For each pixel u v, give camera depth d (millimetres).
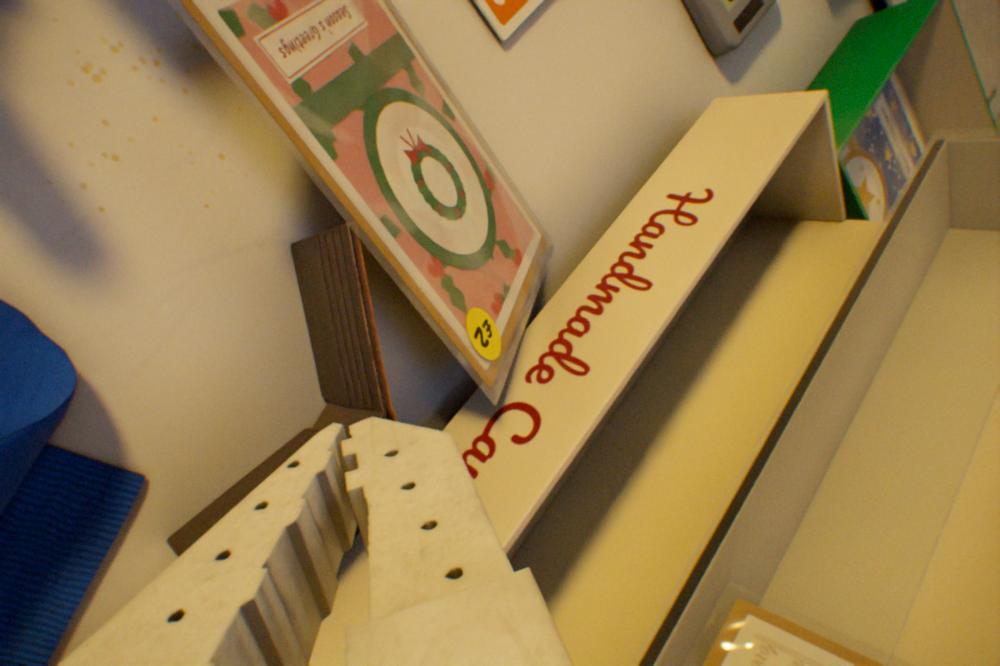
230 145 259
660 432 336
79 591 229
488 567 77
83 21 232
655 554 292
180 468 249
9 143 221
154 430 244
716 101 377
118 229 238
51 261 227
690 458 318
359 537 260
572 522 321
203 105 253
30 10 224
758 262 391
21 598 220
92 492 231
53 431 209
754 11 413
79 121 231
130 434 240
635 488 320
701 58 410
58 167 228
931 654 225
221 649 75
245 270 262
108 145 236
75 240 231
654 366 369
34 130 224
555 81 347
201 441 253
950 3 464
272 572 88
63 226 229
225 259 258
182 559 89
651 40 386
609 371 266
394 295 297
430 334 307
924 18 442
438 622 60
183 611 80
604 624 280
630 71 377
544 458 249
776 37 453
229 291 258
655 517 304
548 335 297
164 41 246
